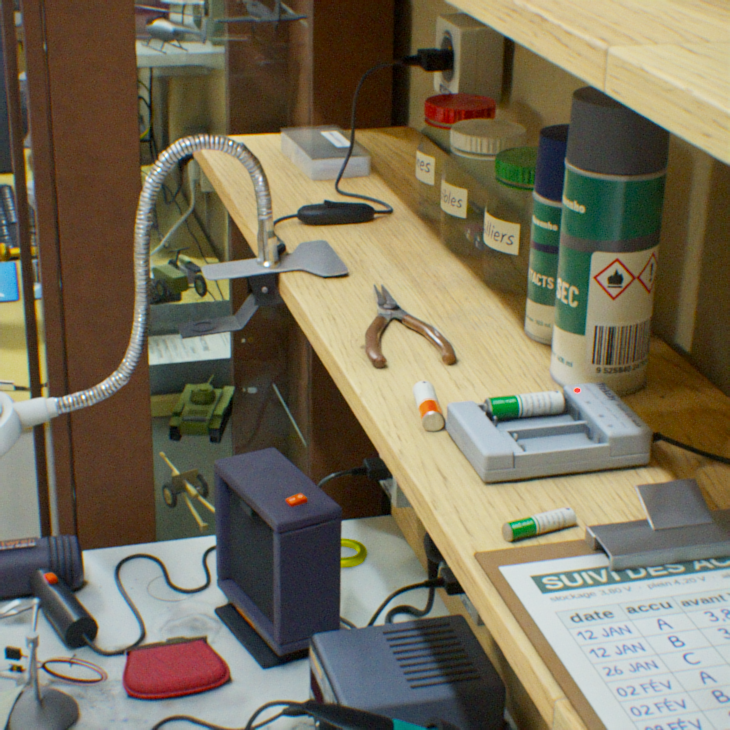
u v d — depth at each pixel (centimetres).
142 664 151.7
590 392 96.2
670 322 112.4
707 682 71.9
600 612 77.2
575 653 73.8
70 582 164.6
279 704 121.6
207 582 167.9
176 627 160.6
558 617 76.7
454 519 86.4
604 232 97.3
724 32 61.8
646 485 84.6
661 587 79.5
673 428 97.7
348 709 123.6
